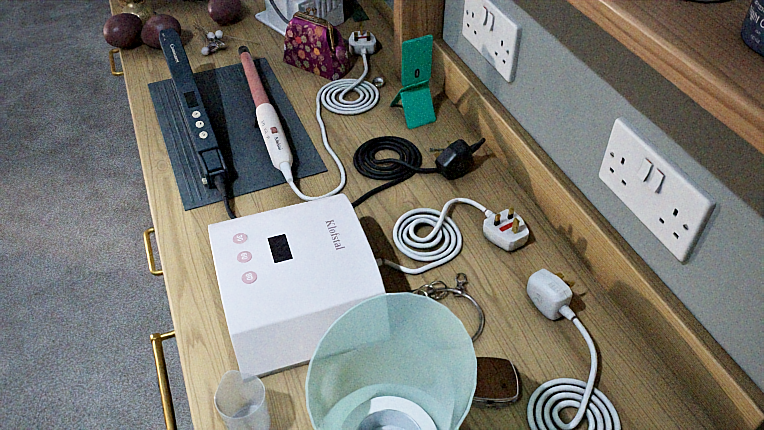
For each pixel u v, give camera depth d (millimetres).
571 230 813
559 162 835
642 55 422
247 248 715
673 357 687
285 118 1026
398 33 1045
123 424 1475
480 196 898
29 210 1977
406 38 1043
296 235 728
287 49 1128
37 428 1470
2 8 2906
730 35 406
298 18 1088
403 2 996
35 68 2548
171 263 817
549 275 737
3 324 1676
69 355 1607
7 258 1838
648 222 684
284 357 694
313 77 1115
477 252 824
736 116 364
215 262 701
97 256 1840
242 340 665
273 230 735
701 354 644
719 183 588
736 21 418
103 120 2300
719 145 576
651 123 651
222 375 702
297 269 694
